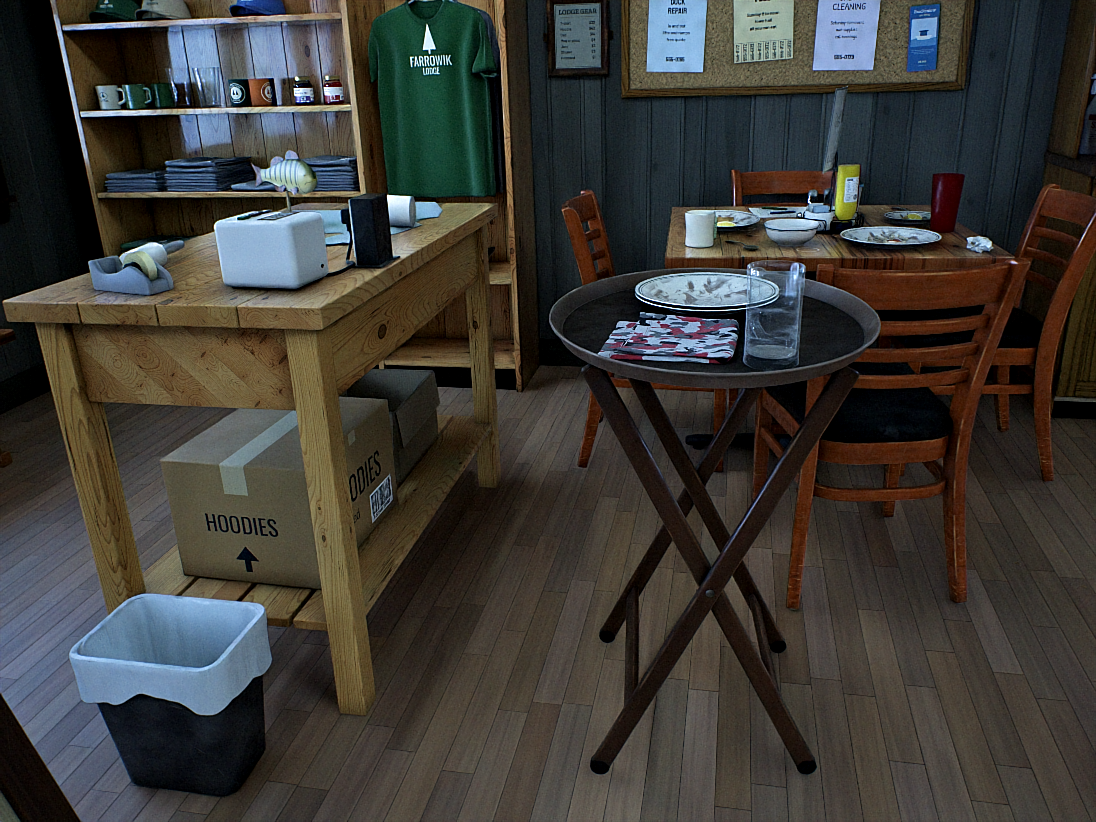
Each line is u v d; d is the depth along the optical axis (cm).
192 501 189.1
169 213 405.1
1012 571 229.8
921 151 338.7
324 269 169.4
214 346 162.4
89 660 154.6
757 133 347.3
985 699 184.7
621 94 349.7
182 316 155.6
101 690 156.8
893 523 255.2
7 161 358.5
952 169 338.9
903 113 335.1
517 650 204.8
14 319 162.4
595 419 290.0
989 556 237.0
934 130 335.2
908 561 235.8
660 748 174.3
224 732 159.4
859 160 344.0
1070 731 175.3
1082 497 266.6
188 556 194.8
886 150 340.8
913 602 218.1
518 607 221.1
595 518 263.1
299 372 158.7
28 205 370.1
